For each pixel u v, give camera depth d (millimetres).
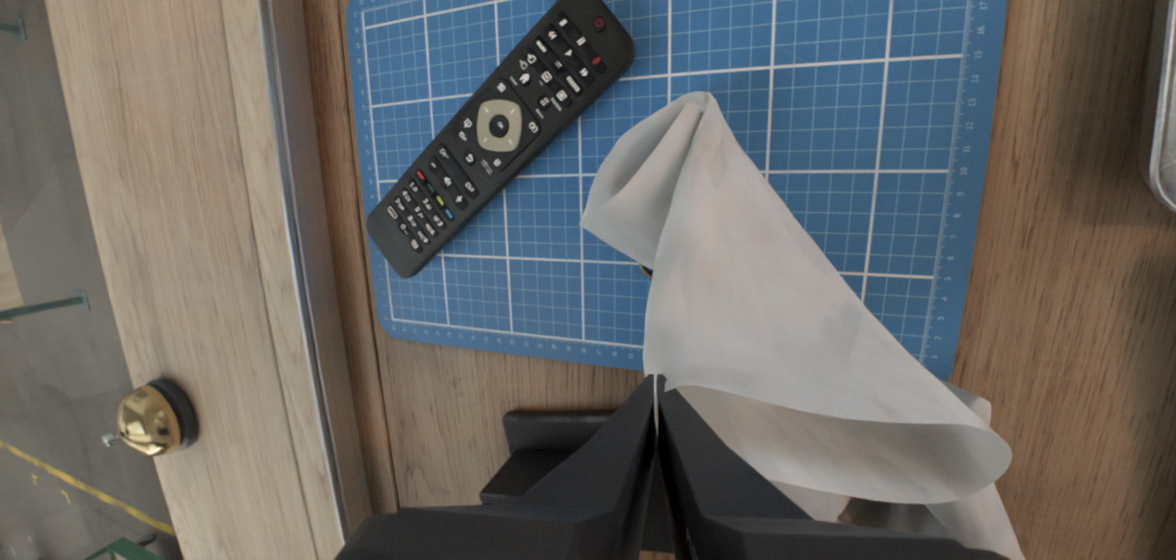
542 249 270
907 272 206
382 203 279
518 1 242
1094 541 203
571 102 224
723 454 80
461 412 324
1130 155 170
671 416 96
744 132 218
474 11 252
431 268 301
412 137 285
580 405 288
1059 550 209
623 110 236
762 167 219
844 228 212
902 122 194
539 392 297
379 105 288
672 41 220
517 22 245
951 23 180
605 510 66
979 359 205
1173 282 173
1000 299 197
